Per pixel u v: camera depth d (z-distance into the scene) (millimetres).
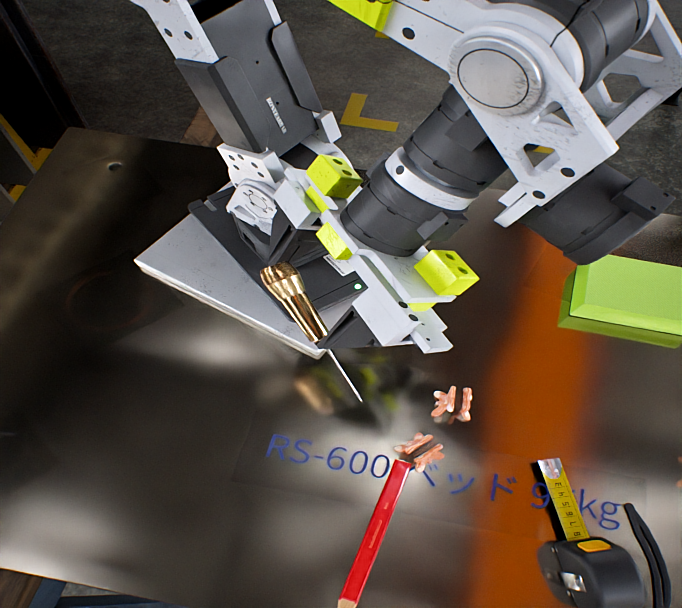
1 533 520
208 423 570
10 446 557
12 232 676
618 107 305
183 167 725
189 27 359
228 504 534
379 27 265
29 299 634
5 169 1329
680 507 537
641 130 1609
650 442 566
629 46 260
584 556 465
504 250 671
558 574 509
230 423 570
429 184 336
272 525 526
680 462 557
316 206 424
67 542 517
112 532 522
